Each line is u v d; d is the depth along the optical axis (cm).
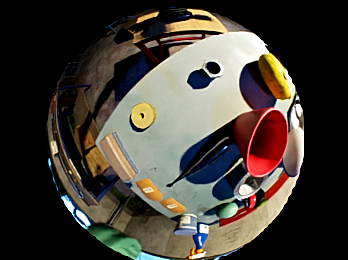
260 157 13.5
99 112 109.7
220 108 17.8
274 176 19.2
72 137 134.7
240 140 12.5
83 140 81.7
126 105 20.7
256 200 17.0
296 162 6.6
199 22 18.2
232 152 19.8
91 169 76.0
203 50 14.4
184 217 27.1
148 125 19.5
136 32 23.7
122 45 75.6
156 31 23.4
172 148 21.8
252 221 37.1
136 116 19.4
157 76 17.8
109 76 92.5
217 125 18.9
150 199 27.6
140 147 23.1
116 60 84.4
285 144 8.0
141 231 101.3
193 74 16.7
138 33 24.0
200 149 20.8
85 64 87.8
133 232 101.3
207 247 38.2
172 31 23.0
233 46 12.1
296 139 8.6
